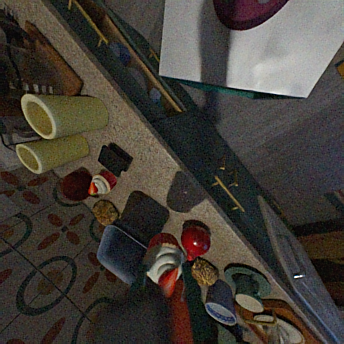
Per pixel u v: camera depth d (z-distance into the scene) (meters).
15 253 0.398
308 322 0.379
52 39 0.317
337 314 0.594
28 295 0.380
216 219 0.353
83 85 0.336
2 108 0.311
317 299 0.525
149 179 0.381
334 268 1.004
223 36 0.325
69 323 0.401
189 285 0.161
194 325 0.121
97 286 0.472
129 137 0.349
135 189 0.419
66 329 0.393
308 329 0.373
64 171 0.525
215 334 0.437
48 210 0.486
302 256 0.733
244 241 0.361
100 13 0.664
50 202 0.501
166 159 0.335
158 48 1.012
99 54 0.379
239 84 0.349
